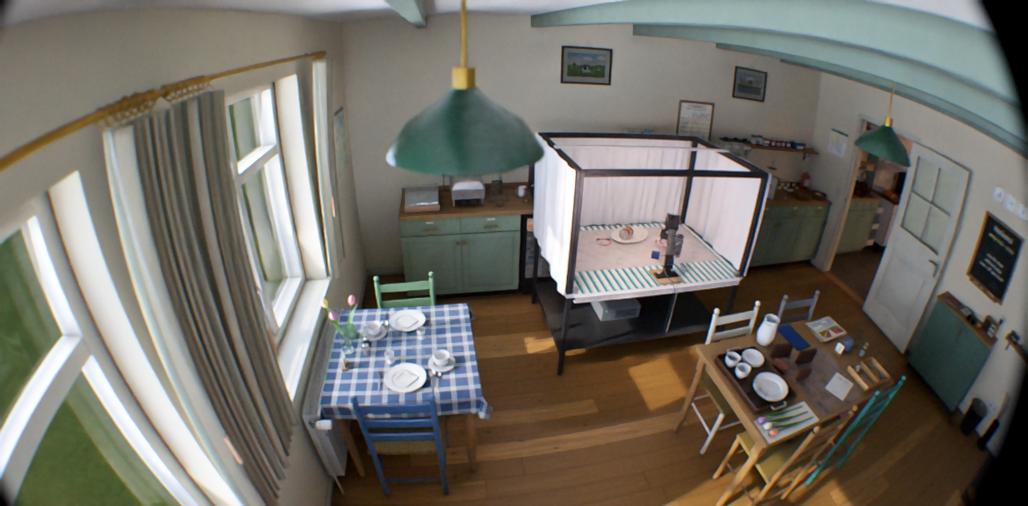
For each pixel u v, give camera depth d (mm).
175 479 970
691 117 4091
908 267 2900
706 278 2979
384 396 2005
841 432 1858
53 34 415
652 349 3405
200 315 948
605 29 3598
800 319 2528
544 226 3184
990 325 1680
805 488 1978
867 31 562
